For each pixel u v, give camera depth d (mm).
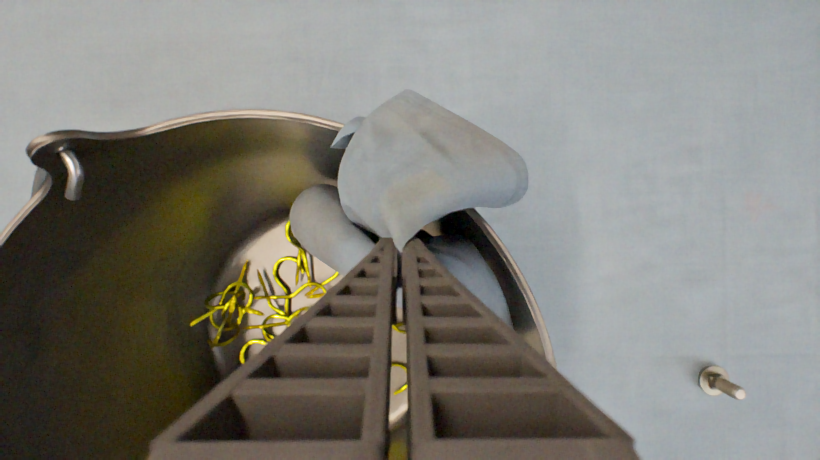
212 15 451
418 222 139
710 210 458
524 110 455
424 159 169
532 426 70
